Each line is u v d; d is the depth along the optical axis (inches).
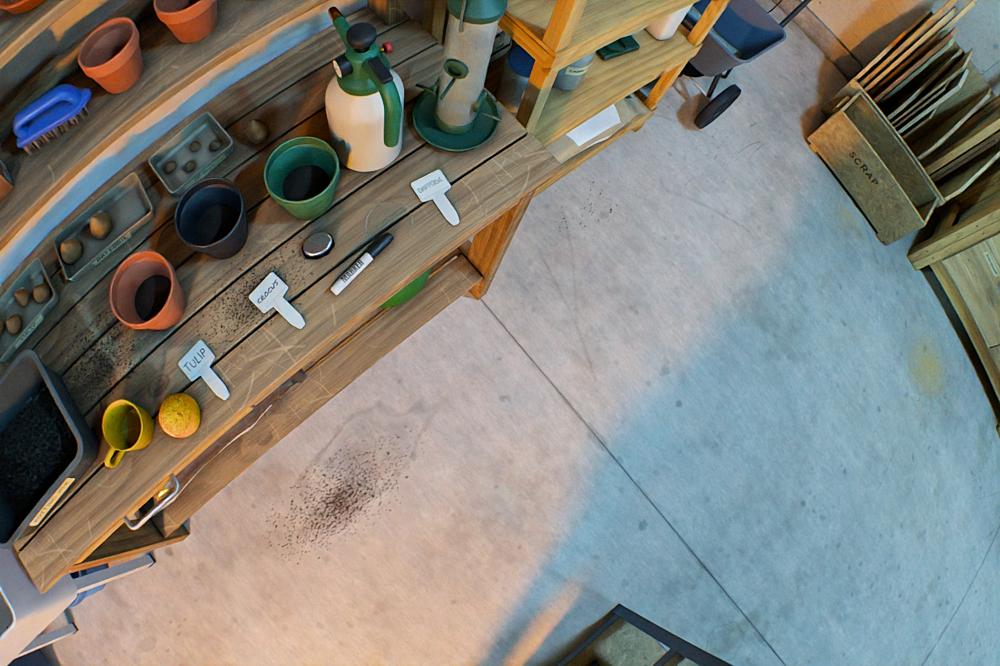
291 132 38.95
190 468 52.61
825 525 75.03
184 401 32.97
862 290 84.75
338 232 37.96
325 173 36.77
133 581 59.05
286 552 63.76
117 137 25.14
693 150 84.20
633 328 76.28
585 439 72.25
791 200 85.69
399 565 65.64
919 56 75.92
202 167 36.10
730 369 77.39
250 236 36.95
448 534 67.33
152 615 58.53
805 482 75.86
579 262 77.01
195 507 55.20
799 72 93.72
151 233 35.89
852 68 93.33
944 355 86.09
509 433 70.98
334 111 32.59
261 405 55.73
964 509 80.57
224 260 36.34
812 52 96.29
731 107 87.81
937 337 86.53
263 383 35.19
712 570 71.11
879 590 74.34
